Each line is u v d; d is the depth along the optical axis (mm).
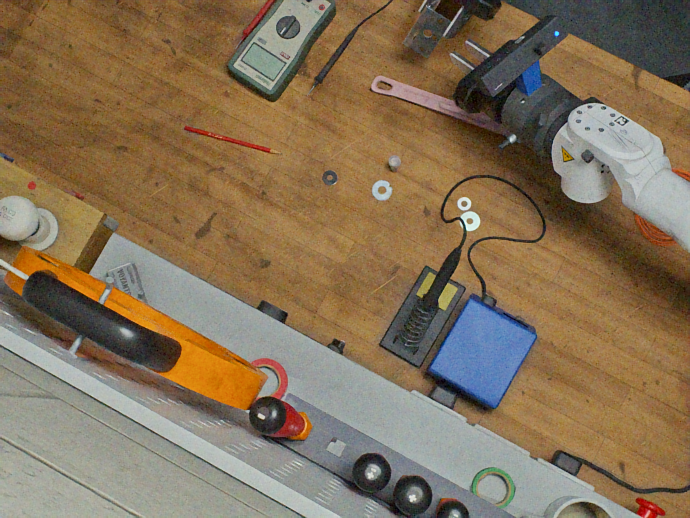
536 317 1549
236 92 1629
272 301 1573
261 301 1492
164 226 1600
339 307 1566
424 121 1607
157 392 891
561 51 1614
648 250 1557
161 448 684
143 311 1052
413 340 1540
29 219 1321
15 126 1638
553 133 1303
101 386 741
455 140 1599
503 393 1450
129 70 1644
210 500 587
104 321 793
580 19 2557
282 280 1577
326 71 1616
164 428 734
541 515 1317
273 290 1575
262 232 1591
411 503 919
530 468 1327
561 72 1608
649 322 1539
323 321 1564
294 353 1366
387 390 1352
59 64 1652
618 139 1232
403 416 1346
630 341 1536
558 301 1551
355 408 1351
